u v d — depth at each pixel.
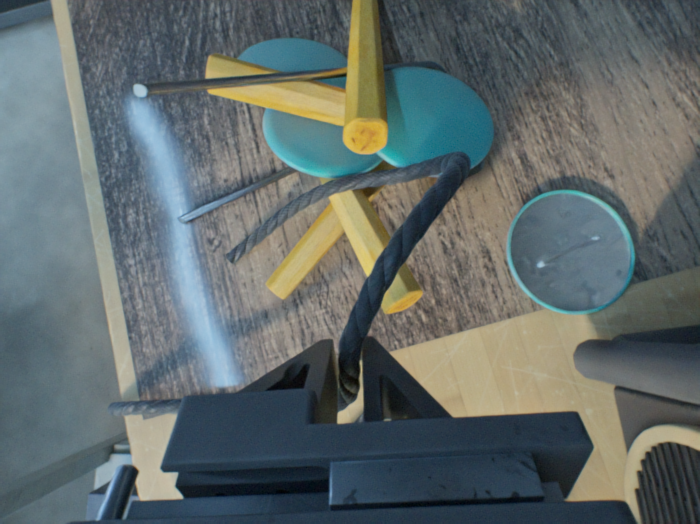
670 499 0.175
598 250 0.244
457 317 0.245
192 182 0.264
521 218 0.247
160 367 0.247
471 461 0.084
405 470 0.084
